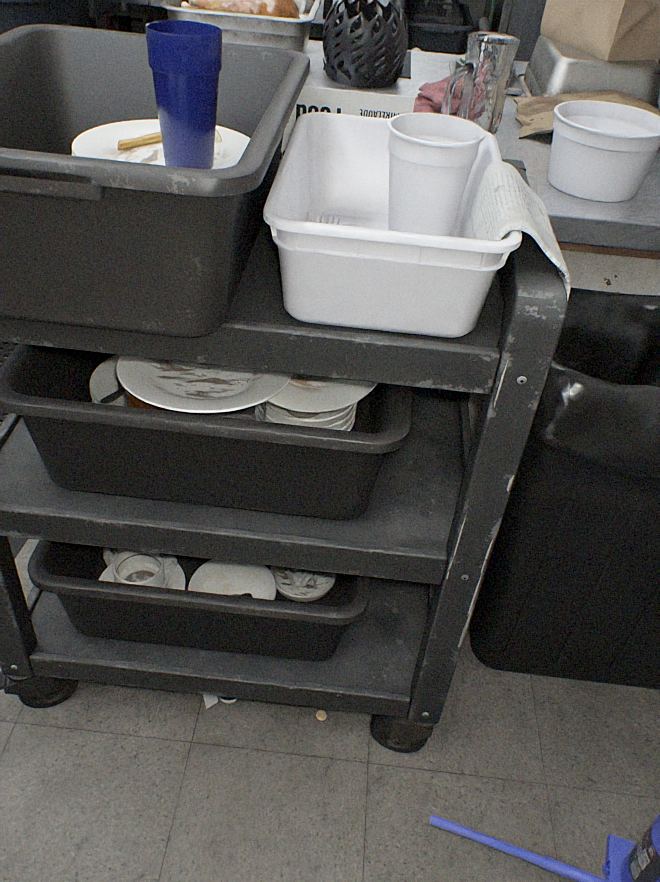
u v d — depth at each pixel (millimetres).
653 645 1348
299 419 1037
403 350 790
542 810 1257
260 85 1028
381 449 899
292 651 1227
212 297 724
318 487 987
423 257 744
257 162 651
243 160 652
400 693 1210
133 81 1037
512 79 1650
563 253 1229
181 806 1218
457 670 1451
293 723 1342
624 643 1352
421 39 3044
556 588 1264
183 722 1328
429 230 941
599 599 1274
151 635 1230
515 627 1343
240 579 1350
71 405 904
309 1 1748
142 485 1016
